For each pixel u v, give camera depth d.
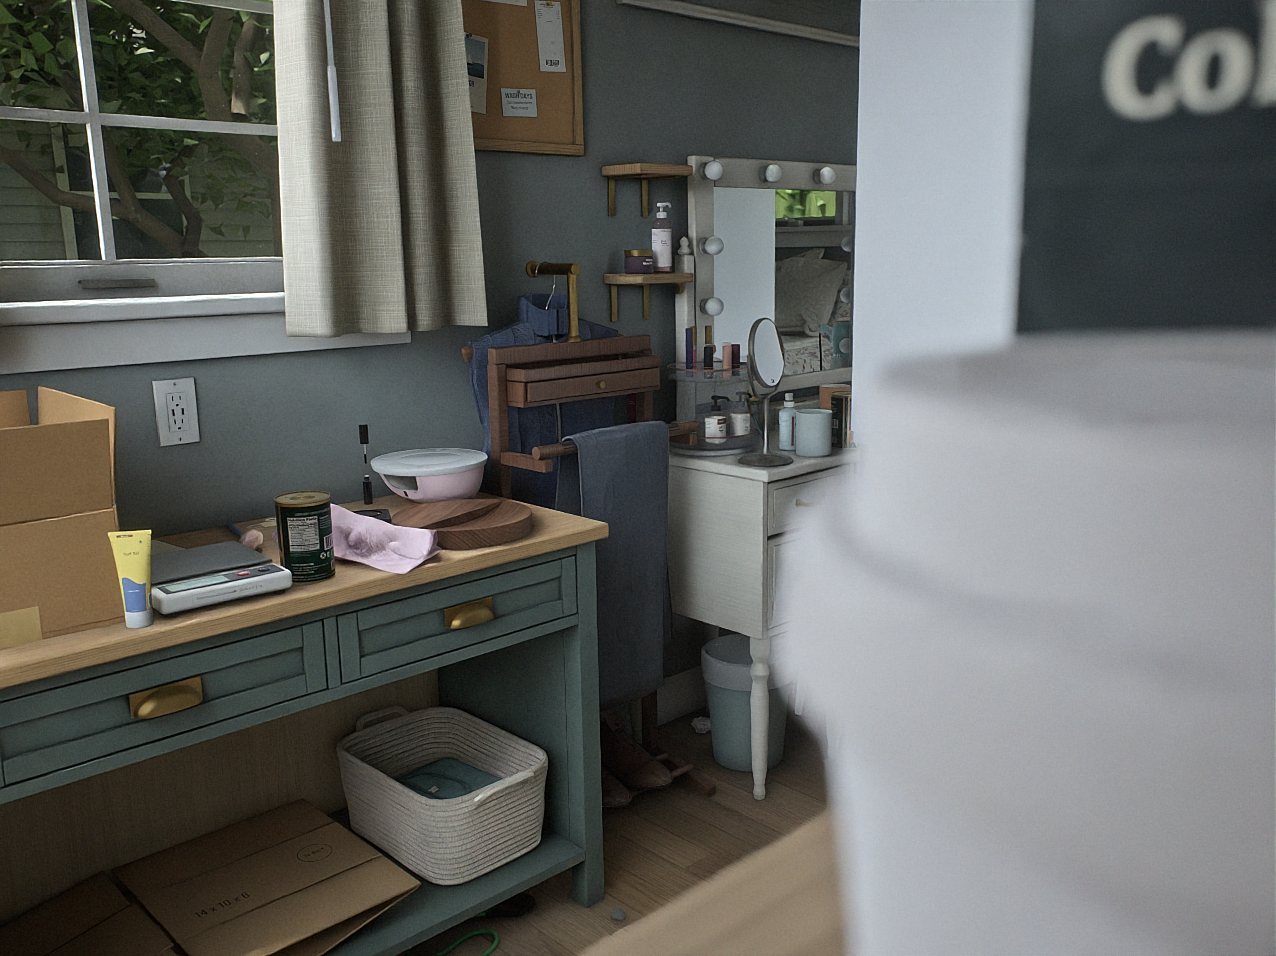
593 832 2.100
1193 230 0.143
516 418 2.348
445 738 2.326
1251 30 0.135
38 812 1.866
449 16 2.105
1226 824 0.057
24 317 1.750
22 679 1.361
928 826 0.078
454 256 2.230
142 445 1.934
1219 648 0.061
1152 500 0.063
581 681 2.026
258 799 2.137
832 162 3.117
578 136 2.471
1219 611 0.061
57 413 1.644
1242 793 0.057
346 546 1.805
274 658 1.612
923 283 2.066
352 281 2.087
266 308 2.015
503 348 2.208
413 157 2.075
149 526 1.961
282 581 1.601
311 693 1.657
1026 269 0.161
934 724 0.070
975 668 0.067
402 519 1.909
